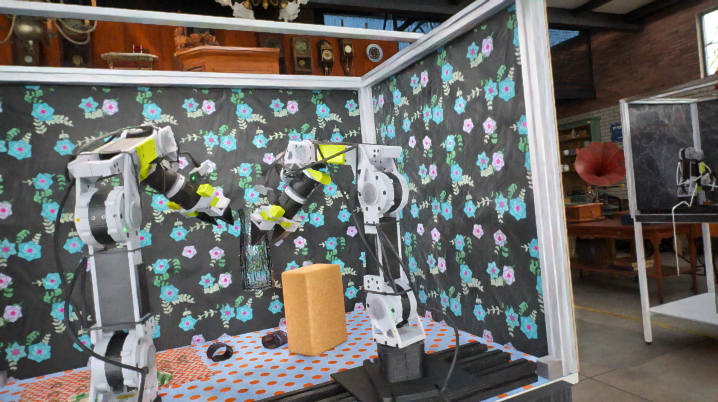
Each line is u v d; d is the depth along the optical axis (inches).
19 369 49.87
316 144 39.58
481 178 47.37
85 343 52.56
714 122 128.69
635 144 123.14
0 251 49.56
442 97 52.19
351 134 67.73
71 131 52.75
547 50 38.40
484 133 46.37
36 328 50.66
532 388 36.34
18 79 49.52
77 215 26.63
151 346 28.81
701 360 107.69
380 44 233.11
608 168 182.21
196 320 57.69
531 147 38.94
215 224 43.55
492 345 46.88
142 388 25.79
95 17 39.61
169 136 37.21
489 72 44.96
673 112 129.89
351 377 37.20
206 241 58.55
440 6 207.58
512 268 44.43
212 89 59.57
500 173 44.79
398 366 34.53
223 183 59.71
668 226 155.86
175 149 38.56
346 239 66.77
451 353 41.20
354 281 67.06
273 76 61.47
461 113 49.38
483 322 49.07
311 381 41.87
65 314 25.01
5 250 49.74
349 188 67.27
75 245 52.50
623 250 274.03
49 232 51.49
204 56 91.75
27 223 50.66
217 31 202.24
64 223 52.13
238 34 205.74
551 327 38.74
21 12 37.44
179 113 57.76
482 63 45.75
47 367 50.95
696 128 132.03
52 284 51.43
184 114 58.00
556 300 37.93
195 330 57.60
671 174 128.61
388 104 63.50
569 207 193.66
